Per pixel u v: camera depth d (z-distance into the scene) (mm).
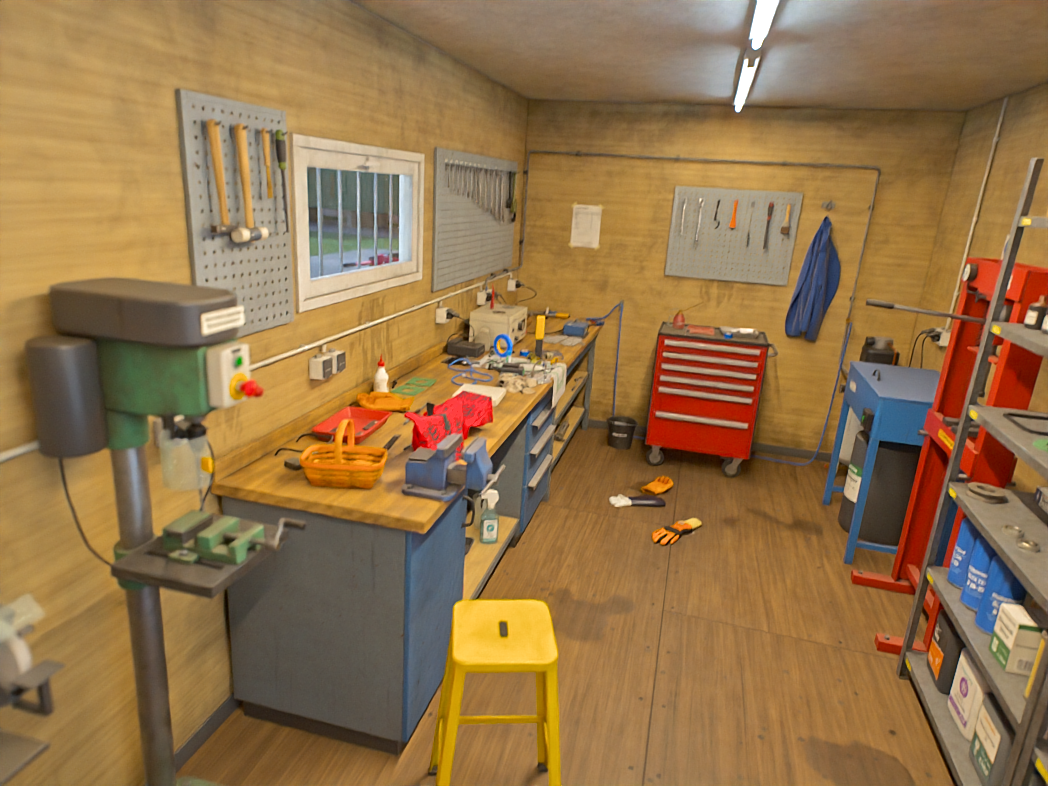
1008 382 2534
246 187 1997
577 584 3258
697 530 3864
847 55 2885
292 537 2086
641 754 2305
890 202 4497
